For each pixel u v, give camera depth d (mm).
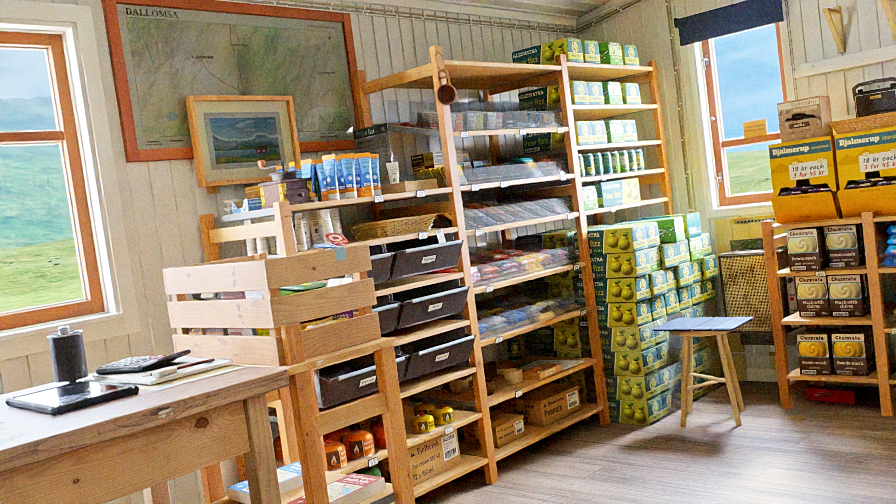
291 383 1876
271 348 1890
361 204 3594
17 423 1620
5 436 1508
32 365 2677
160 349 2994
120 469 1607
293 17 3467
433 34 4108
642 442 3739
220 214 3199
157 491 2179
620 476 3345
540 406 3831
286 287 2055
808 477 3071
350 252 2043
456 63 3434
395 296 3501
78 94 2853
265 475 1822
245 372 1861
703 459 3413
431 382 3239
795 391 4028
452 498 3349
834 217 3752
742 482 3109
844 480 2998
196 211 3134
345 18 3670
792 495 2926
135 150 2939
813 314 3913
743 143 4486
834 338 3809
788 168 3864
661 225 4181
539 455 3750
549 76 4038
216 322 2033
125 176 2942
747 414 3949
